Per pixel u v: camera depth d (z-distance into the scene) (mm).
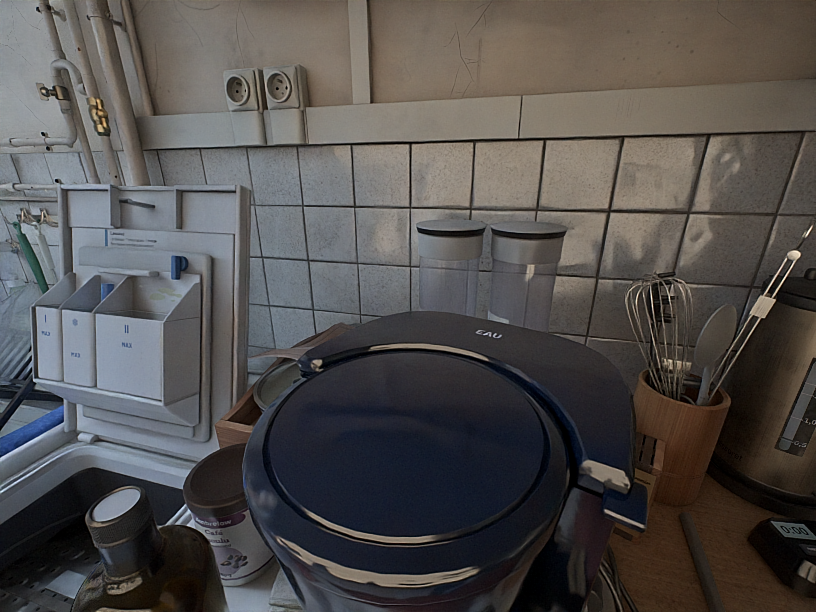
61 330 515
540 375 206
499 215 617
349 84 616
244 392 542
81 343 501
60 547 565
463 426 162
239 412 475
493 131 566
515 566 115
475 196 617
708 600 388
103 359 493
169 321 468
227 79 625
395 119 597
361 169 652
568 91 540
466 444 151
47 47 742
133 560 234
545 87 546
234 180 725
